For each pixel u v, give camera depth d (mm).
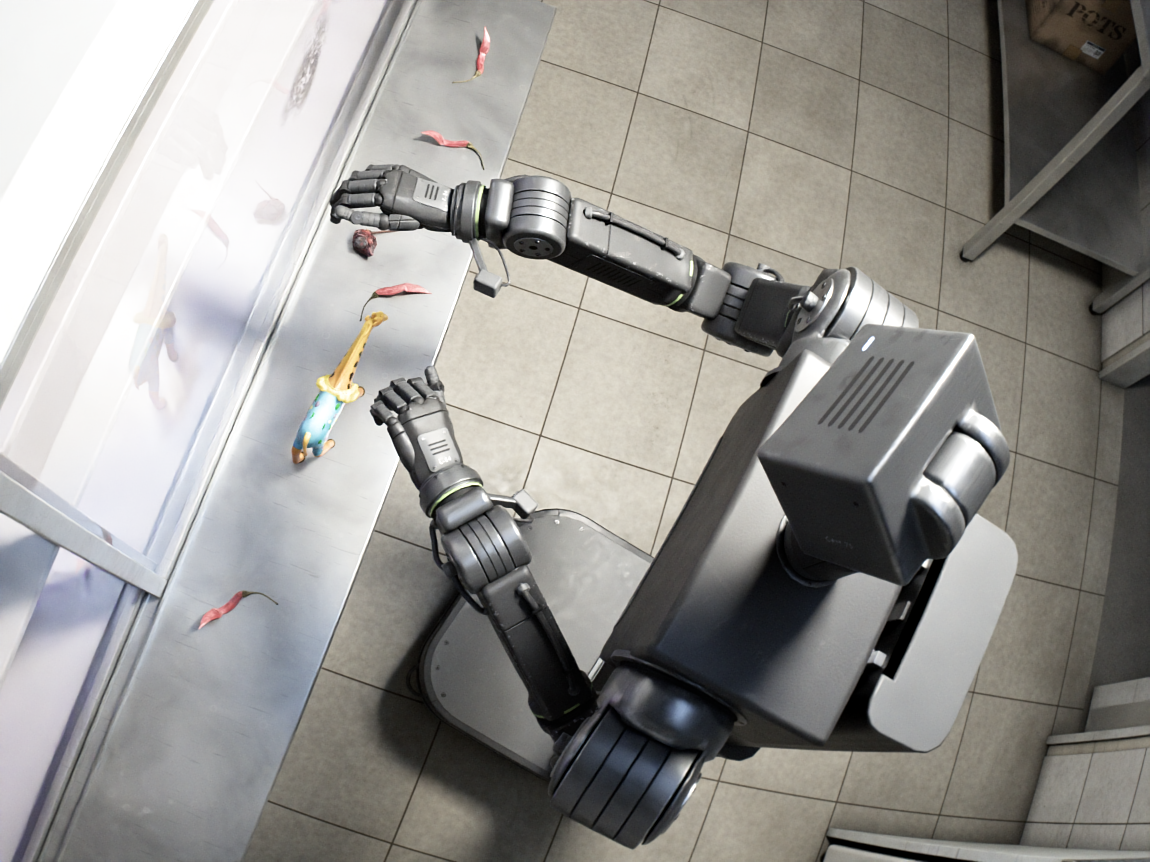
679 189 2293
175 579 1184
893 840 1346
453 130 1488
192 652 1143
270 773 1074
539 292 2170
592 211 1032
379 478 1253
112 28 569
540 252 1035
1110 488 1925
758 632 617
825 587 629
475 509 918
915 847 1262
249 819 1044
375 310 1358
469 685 1565
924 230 2255
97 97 580
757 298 993
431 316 1355
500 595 886
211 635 1154
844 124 2392
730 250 2223
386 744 1730
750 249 2225
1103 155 2092
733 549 645
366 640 1828
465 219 1031
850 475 458
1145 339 1895
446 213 1045
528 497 987
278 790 1681
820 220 2263
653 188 2293
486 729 1528
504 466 1994
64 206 583
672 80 2434
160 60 660
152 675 1126
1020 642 1767
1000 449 463
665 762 598
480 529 900
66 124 552
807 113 2403
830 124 2390
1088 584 1815
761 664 606
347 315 1354
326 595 1182
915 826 1588
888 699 602
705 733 606
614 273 1062
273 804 1667
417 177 1067
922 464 463
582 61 2452
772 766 1686
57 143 548
